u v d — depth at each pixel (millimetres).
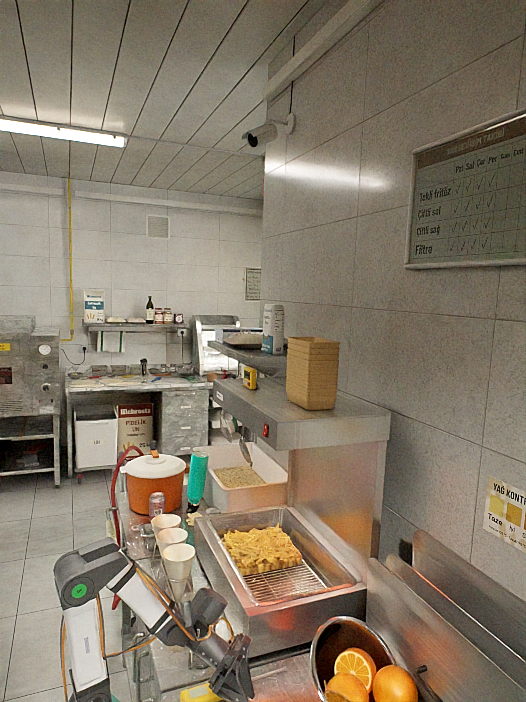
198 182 4858
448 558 1148
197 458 2008
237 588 1349
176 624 1015
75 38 2089
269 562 1575
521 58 1018
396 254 1414
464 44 1161
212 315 5565
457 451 1206
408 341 1372
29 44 2156
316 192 1857
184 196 5334
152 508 1955
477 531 1151
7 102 2869
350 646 1214
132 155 3938
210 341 2258
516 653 978
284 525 1832
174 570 1423
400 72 1382
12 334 3897
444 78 1223
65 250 4963
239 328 2249
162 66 2325
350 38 1618
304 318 1971
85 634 921
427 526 1313
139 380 4946
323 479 1643
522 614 960
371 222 1527
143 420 5077
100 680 942
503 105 1061
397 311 1417
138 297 5303
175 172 4468
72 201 4922
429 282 1288
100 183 4996
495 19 1076
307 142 1918
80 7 1853
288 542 1659
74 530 3625
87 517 3834
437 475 1274
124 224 5141
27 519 3767
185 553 1499
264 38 2032
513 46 1035
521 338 1030
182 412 4889
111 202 5062
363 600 1373
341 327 1706
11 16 1934
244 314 5795
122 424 5003
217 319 5555
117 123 3170
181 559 1499
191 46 2122
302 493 1794
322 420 1237
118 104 2836
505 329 1067
